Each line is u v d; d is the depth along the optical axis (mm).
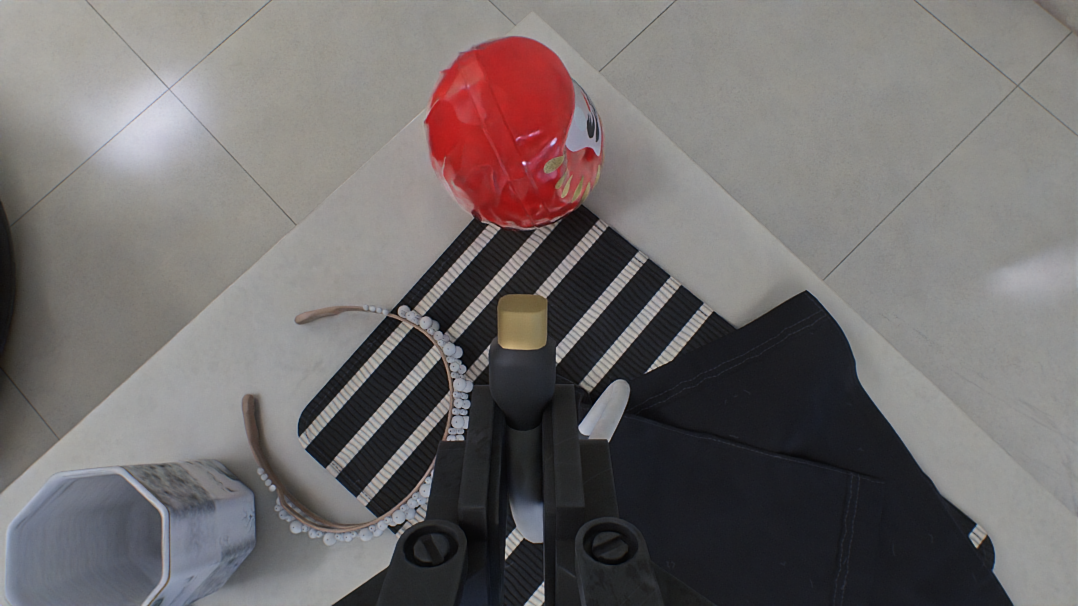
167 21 1504
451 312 454
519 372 143
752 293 452
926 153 1387
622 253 455
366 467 440
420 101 1450
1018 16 1425
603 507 137
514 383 144
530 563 426
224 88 1473
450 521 133
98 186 1449
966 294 1339
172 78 1482
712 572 410
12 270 1379
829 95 1415
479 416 148
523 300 146
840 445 427
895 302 1342
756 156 1401
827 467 422
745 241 458
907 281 1348
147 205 1438
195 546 368
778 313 435
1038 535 421
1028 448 1289
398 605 111
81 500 383
